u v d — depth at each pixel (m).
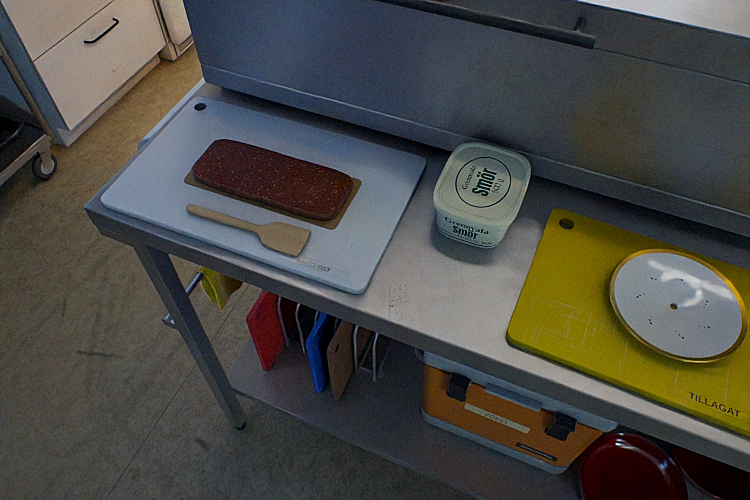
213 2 0.811
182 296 1.017
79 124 2.216
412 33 0.718
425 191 0.812
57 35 1.916
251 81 0.900
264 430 1.516
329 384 1.359
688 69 0.613
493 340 0.667
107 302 1.764
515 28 0.612
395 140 0.877
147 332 1.699
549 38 0.605
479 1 0.651
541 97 0.711
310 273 0.713
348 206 0.779
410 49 0.737
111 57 2.169
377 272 0.727
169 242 0.769
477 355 0.658
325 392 1.347
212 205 0.783
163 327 1.708
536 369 0.644
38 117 1.929
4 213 1.992
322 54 0.802
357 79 0.810
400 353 1.407
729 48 0.578
